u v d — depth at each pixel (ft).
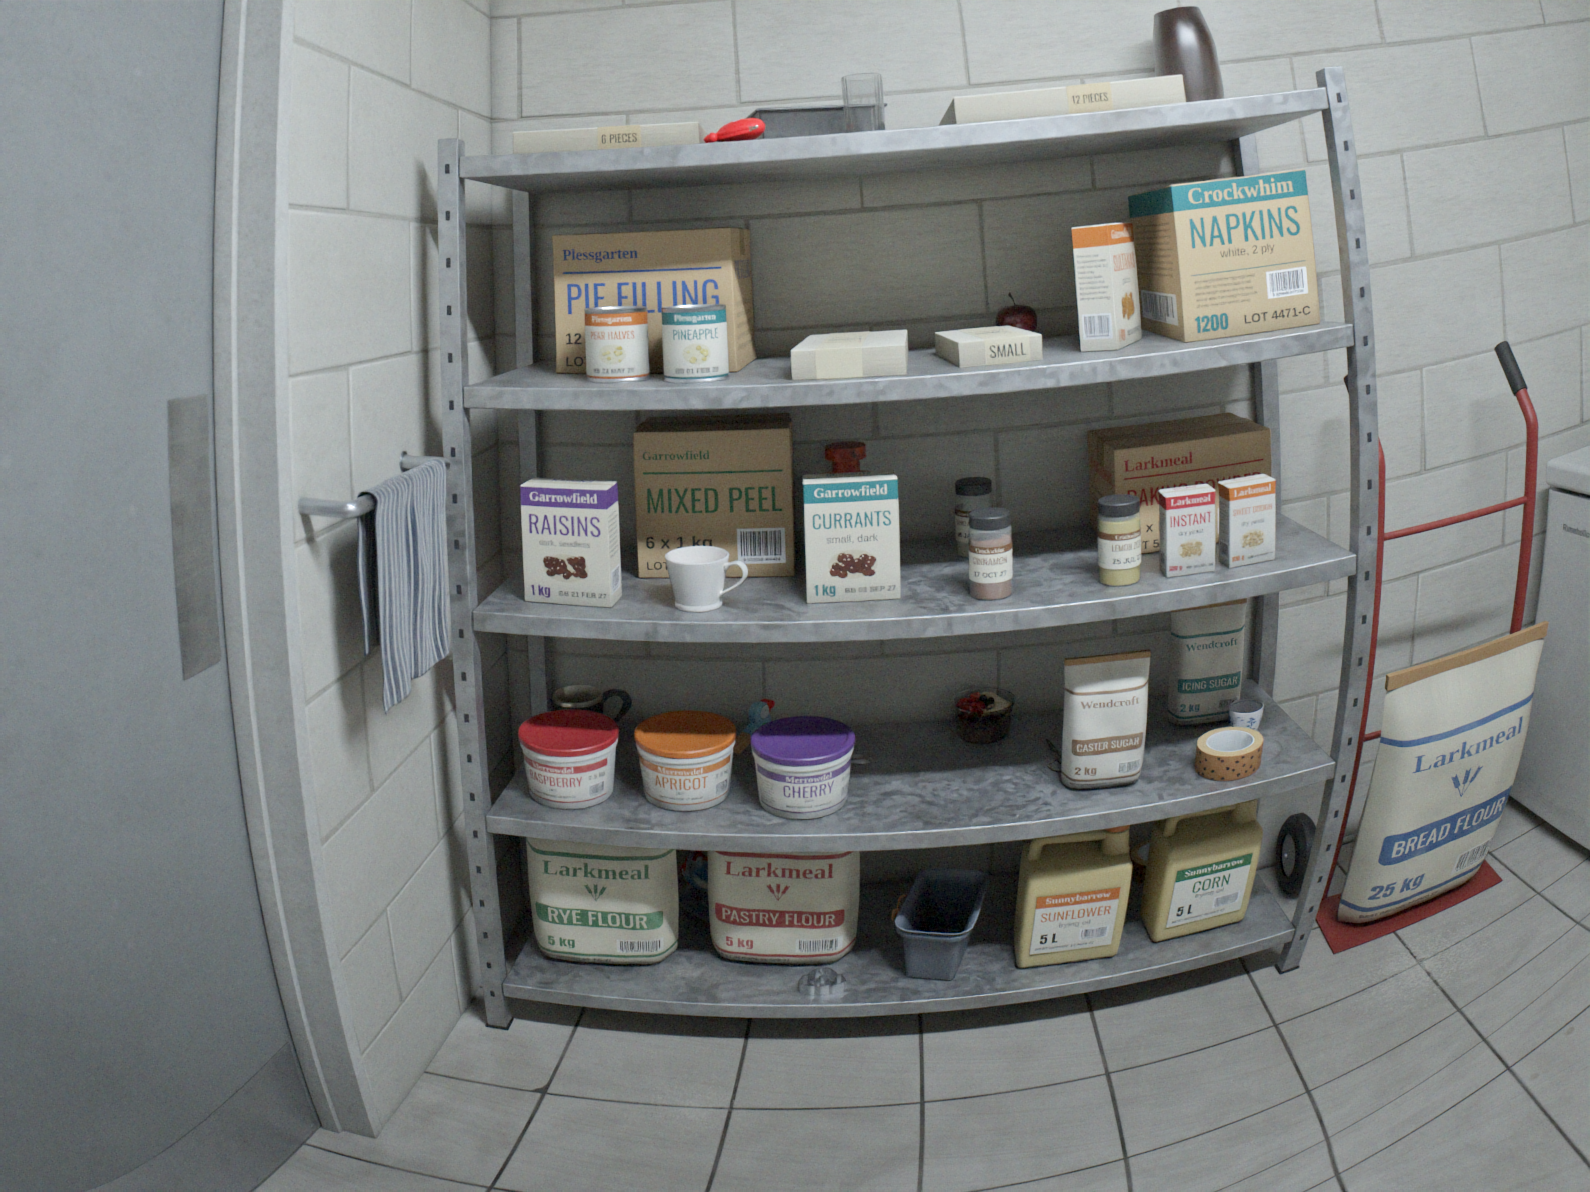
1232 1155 1.114
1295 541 4.111
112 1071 1.734
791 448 5.155
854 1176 2.161
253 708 3.298
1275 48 5.684
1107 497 4.330
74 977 1.906
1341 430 4.983
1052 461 5.361
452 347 4.882
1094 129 4.532
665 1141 2.657
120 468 3.036
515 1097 3.059
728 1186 2.202
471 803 4.206
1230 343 4.132
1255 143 5.450
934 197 5.925
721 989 3.766
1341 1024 2.038
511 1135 2.694
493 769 5.111
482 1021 3.800
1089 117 4.552
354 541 4.057
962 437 5.511
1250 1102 1.681
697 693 5.387
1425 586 4.528
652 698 5.427
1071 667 4.154
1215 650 4.337
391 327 4.762
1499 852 2.888
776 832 3.930
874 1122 2.644
